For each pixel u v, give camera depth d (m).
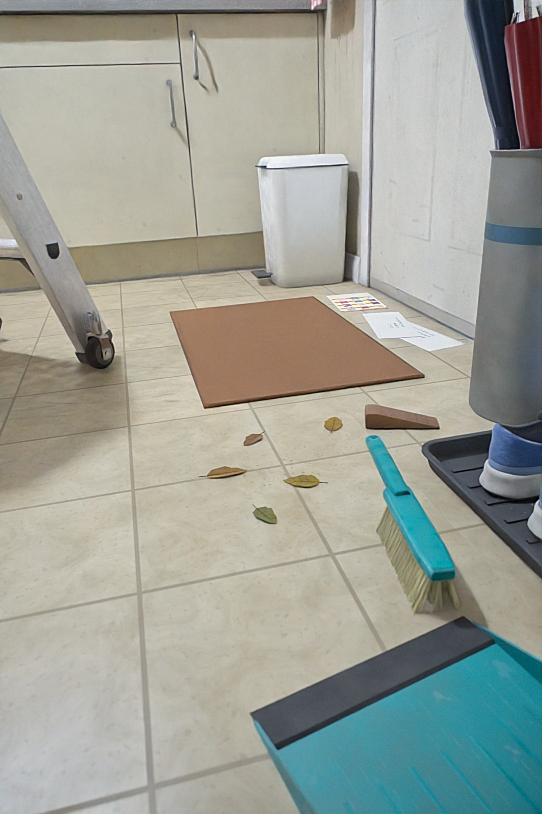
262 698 0.530
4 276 2.185
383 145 1.744
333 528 0.758
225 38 2.005
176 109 2.052
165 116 2.052
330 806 0.437
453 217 1.428
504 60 0.817
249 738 0.495
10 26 1.852
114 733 0.505
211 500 0.833
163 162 2.107
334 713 0.504
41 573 0.704
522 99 0.809
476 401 1.037
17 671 0.571
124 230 2.163
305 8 1.993
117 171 2.083
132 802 0.451
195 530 0.769
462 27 1.290
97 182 2.081
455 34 1.318
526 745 0.473
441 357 1.327
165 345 1.509
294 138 2.182
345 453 0.939
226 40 2.008
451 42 1.337
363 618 0.613
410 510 0.679
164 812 0.443
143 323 1.714
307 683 0.542
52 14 1.883
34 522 0.804
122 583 0.681
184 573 0.692
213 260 2.347
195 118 2.077
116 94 1.992
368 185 1.860
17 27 1.857
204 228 2.228
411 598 0.628
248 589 0.661
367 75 1.753
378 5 1.652
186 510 0.813
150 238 2.196
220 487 0.863
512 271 0.905
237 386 1.209
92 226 2.132
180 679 0.553
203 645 0.590
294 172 1.879
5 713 0.528
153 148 2.082
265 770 0.469
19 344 1.580
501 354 0.961
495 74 0.826
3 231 2.069
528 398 0.962
